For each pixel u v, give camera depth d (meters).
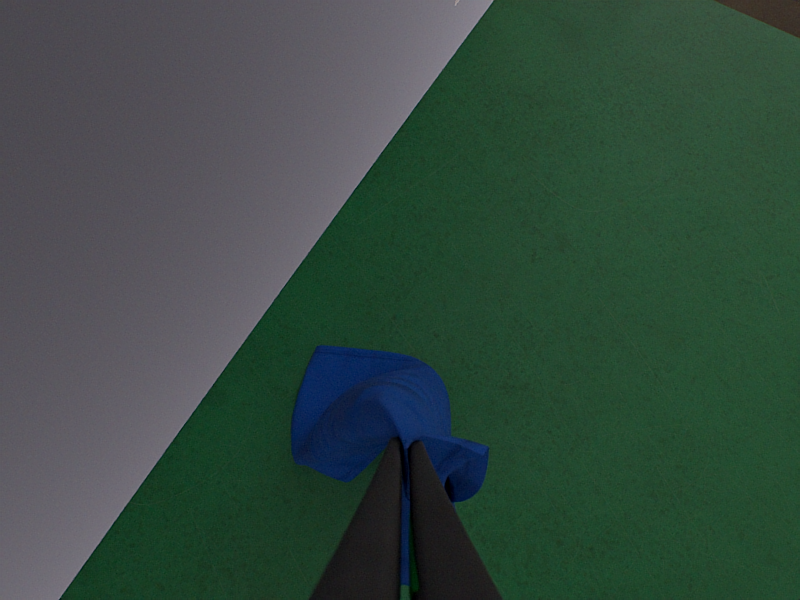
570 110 0.469
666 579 0.343
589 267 0.418
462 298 0.408
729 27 0.504
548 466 0.367
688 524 0.354
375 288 0.411
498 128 0.462
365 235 0.426
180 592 0.339
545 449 0.371
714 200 0.439
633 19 0.506
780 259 0.421
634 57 0.490
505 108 0.469
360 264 0.418
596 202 0.437
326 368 0.384
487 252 0.422
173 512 0.356
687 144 0.457
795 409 0.380
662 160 0.452
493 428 0.375
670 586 0.341
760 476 0.365
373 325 0.401
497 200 0.437
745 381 0.387
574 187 0.442
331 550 0.348
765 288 0.412
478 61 0.487
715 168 0.449
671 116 0.467
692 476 0.365
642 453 0.370
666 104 0.472
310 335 0.398
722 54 0.492
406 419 0.150
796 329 0.401
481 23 0.503
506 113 0.467
